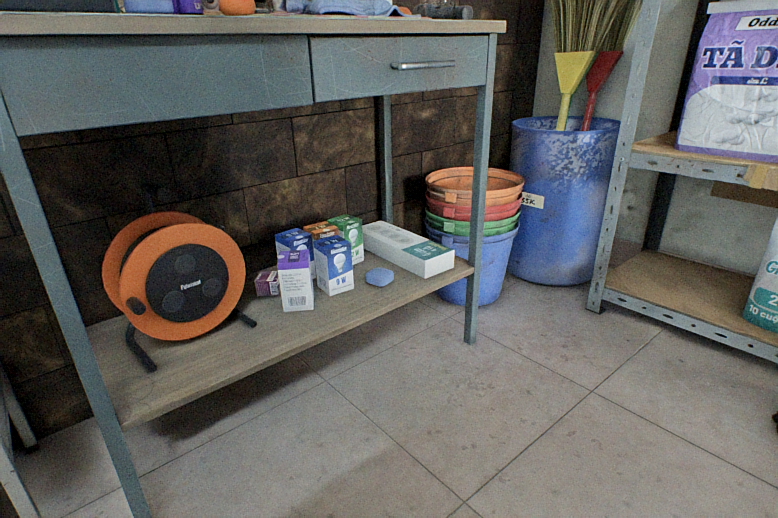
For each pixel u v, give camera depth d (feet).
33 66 1.668
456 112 4.935
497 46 5.018
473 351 4.076
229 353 2.831
